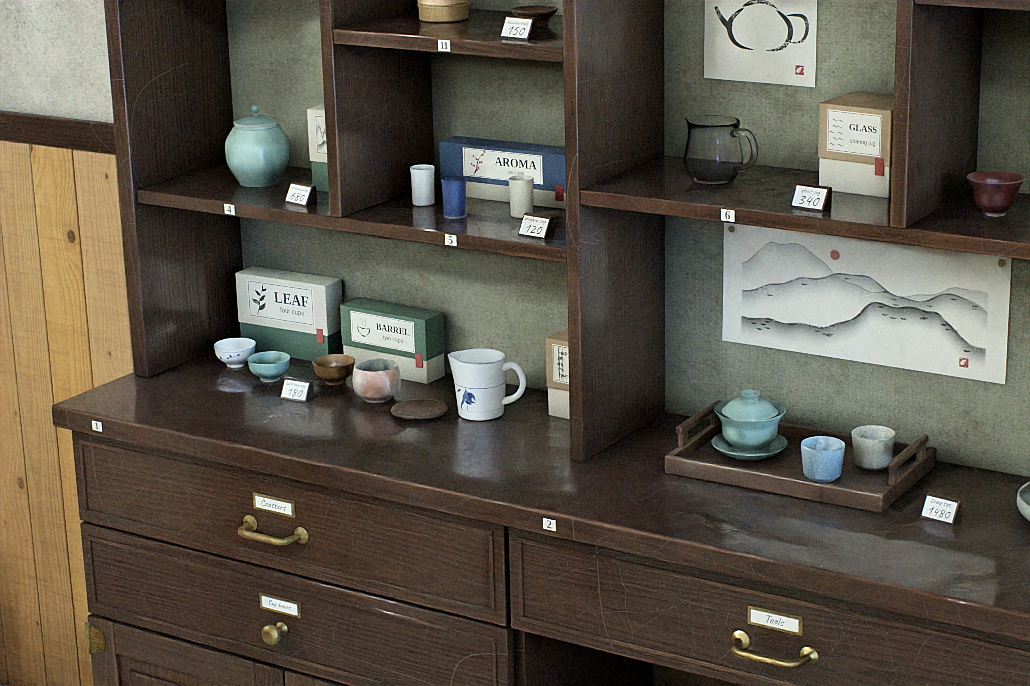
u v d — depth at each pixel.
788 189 2.626
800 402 2.827
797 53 2.690
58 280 3.548
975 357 2.670
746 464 2.723
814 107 2.699
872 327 2.737
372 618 2.842
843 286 2.743
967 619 2.328
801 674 2.492
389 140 2.943
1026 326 2.623
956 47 2.482
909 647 2.403
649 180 2.692
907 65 2.369
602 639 2.636
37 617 3.813
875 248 2.704
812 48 2.677
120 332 3.503
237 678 3.013
